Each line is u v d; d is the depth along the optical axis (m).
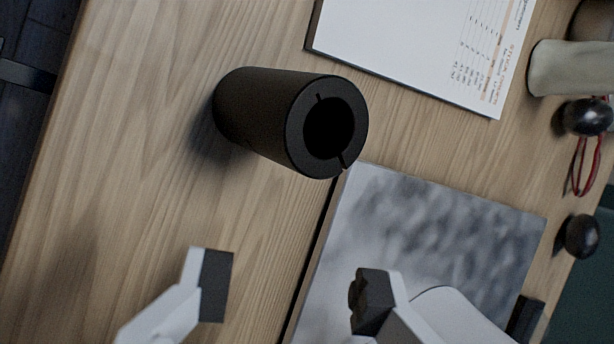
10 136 0.779
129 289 0.217
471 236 0.375
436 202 0.331
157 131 0.204
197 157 0.220
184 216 0.224
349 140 0.178
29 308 0.192
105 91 0.186
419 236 0.330
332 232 0.273
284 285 0.278
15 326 0.191
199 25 0.202
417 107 0.307
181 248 0.228
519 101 0.385
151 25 0.190
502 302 0.449
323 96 0.163
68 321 0.204
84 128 0.186
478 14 0.307
